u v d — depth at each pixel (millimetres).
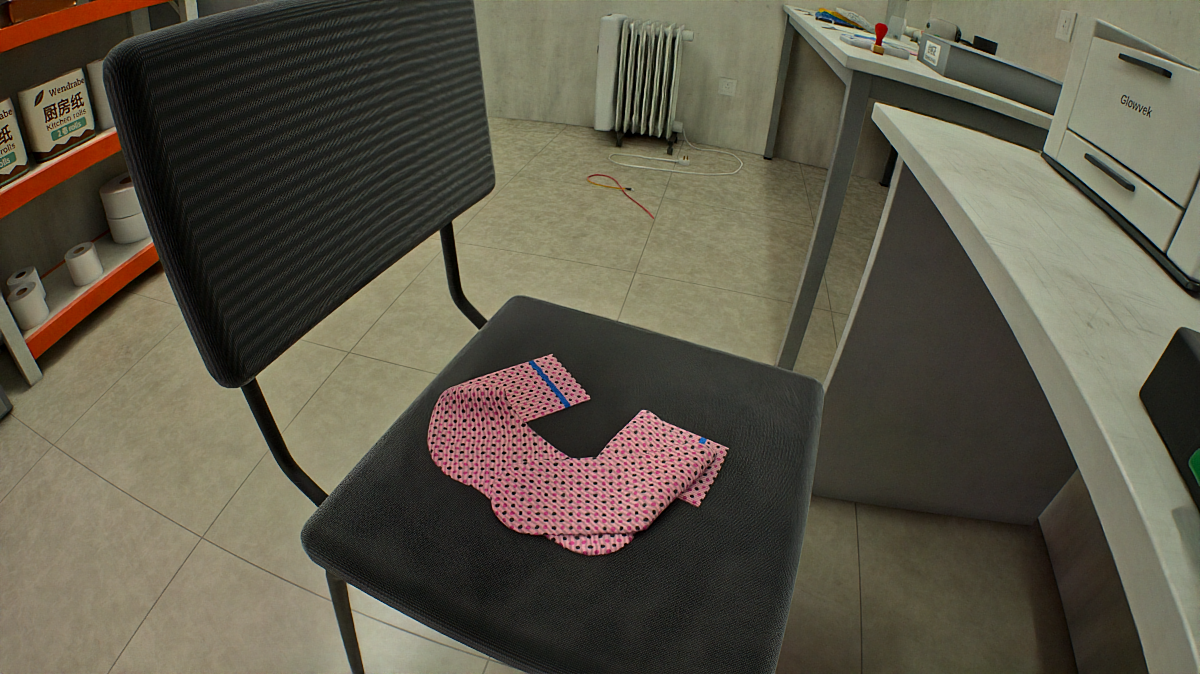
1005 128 888
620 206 2115
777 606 432
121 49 244
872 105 2465
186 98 292
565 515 489
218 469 1029
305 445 1114
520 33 2694
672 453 542
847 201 2380
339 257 461
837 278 1808
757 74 2543
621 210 2087
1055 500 972
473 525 484
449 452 543
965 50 874
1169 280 348
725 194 2290
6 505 827
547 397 614
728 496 525
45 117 1052
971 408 883
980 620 836
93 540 828
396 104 487
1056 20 1094
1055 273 319
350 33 412
